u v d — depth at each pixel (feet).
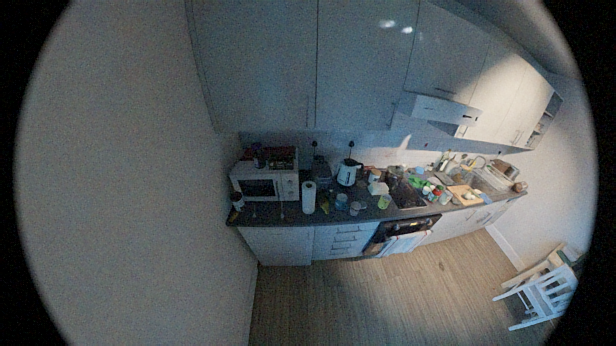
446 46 1.672
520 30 1.305
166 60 1.271
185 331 1.274
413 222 3.172
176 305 1.292
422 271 4.324
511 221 4.015
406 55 1.854
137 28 0.784
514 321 1.959
